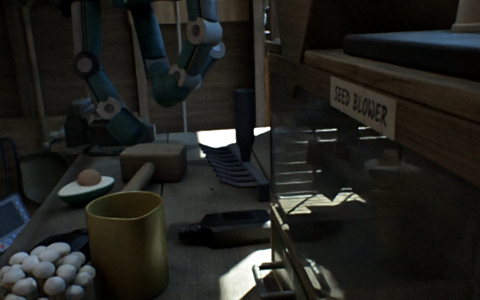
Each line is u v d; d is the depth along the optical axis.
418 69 0.233
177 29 2.732
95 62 0.363
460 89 0.175
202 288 0.591
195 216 0.804
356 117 0.276
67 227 0.785
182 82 0.353
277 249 0.575
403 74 0.220
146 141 1.219
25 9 2.587
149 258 0.557
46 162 2.808
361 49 0.299
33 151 2.821
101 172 1.060
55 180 2.826
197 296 0.575
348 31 0.385
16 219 2.164
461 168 0.176
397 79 0.222
